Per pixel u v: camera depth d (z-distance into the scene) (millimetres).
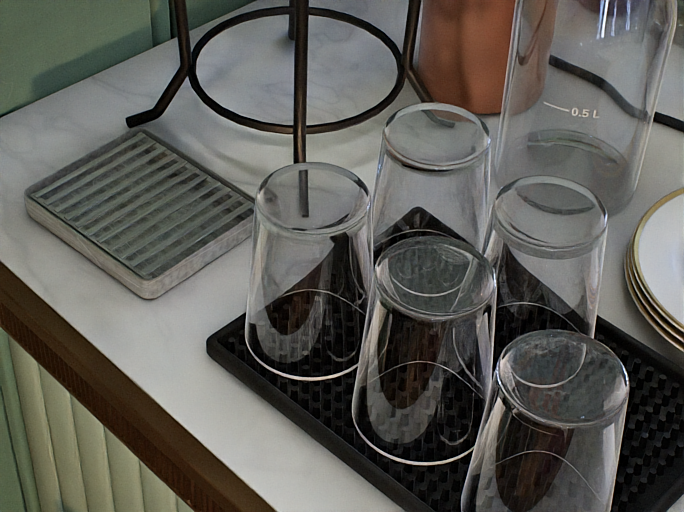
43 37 908
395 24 1017
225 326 755
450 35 899
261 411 725
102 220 835
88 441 996
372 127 919
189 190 860
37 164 877
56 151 888
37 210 822
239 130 912
